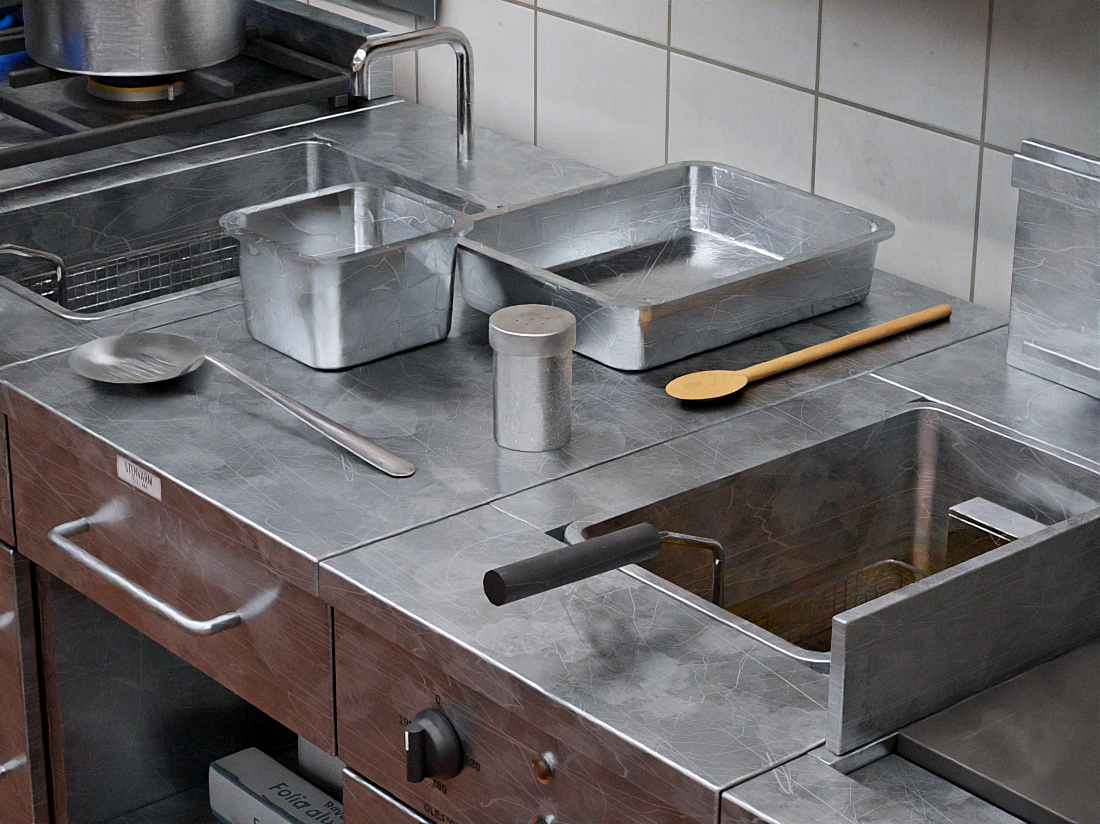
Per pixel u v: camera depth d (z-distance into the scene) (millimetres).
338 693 1935
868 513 2147
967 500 2144
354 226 2337
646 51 2690
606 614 1818
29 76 2852
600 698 1712
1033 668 1751
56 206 2611
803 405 2151
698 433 2099
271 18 3021
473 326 2305
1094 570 1763
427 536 1927
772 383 2192
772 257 2459
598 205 2444
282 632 1973
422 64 2976
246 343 2267
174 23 2820
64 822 2382
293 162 2780
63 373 2205
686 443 2081
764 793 1607
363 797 1944
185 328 2298
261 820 2346
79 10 2807
